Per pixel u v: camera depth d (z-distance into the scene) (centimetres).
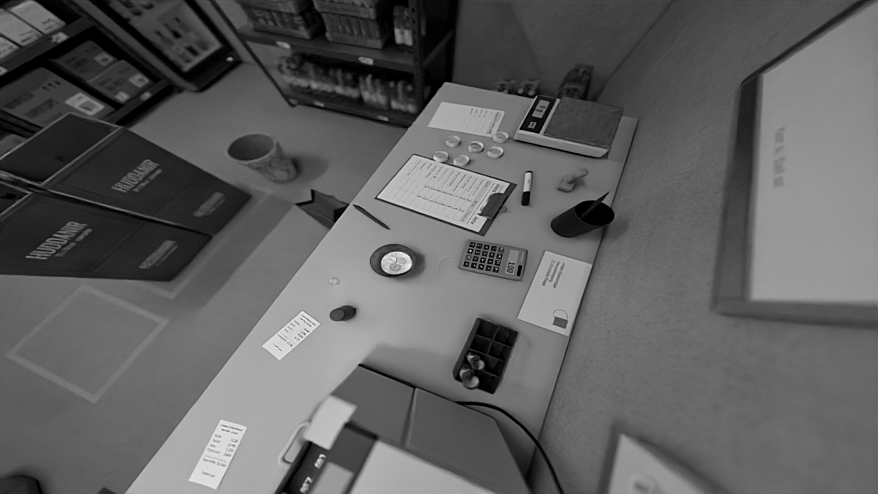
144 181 99.6
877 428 14.6
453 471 25.0
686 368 25.6
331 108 166.1
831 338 17.9
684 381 25.2
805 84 28.6
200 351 116.0
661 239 37.8
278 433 41.8
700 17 64.3
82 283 131.4
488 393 43.1
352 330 48.0
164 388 110.3
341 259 53.9
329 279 52.2
